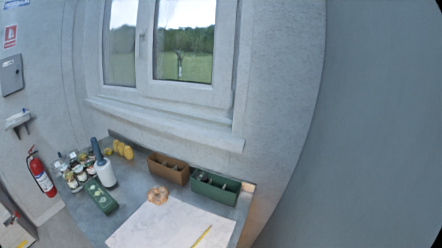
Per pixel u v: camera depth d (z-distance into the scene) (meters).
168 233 0.376
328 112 0.274
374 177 0.089
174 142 0.660
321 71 0.349
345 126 0.187
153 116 0.658
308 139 0.397
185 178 0.600
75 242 0.609
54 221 0.655
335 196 0.160
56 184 0.395
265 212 0.611
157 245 0.327
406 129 0.055
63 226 0.676
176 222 0.421
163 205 0.480
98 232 0.300
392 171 0.064
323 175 0.230
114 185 0.518
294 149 0.462
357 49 0.149
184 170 0.579
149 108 0.735
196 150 0.625
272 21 0.354
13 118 0.398
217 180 0.565
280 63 0.392
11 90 0.336
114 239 0.301
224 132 0.545
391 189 0.057
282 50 0.376
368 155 0.111
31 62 0.497
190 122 0.607
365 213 0.081
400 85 0.064
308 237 0.182
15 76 0.350
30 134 0.593
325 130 0.276
